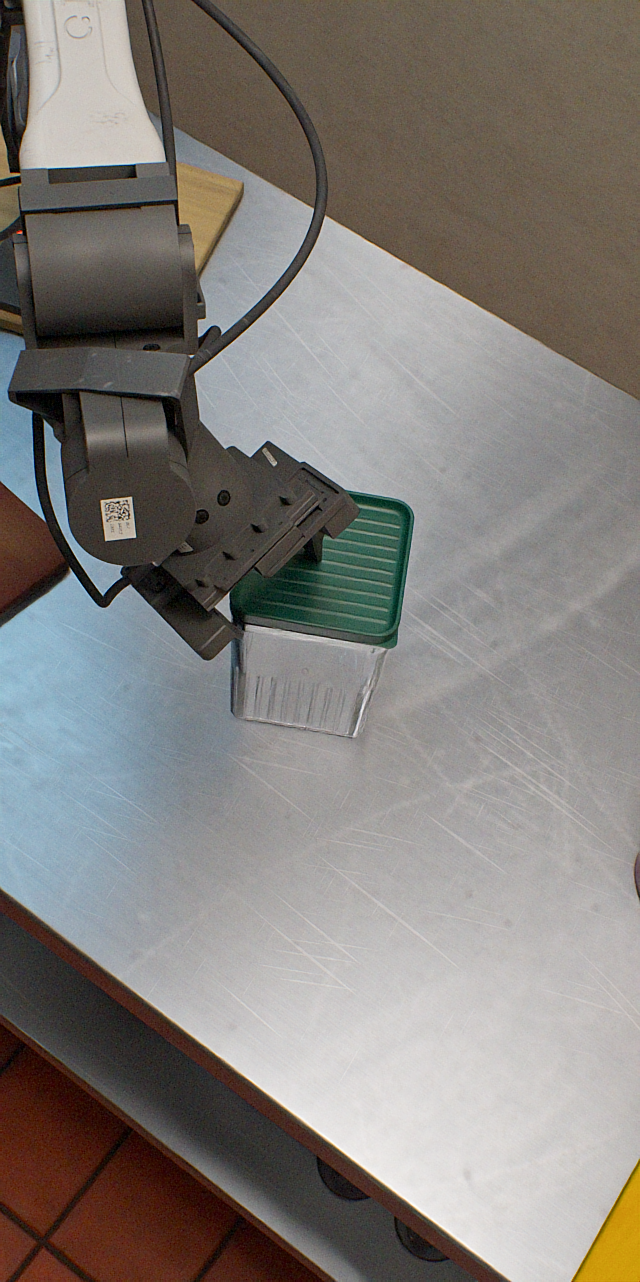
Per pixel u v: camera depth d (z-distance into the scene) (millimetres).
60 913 886
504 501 1076
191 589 748
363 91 1934
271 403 1101
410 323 1156
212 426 1085
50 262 644
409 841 932
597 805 957
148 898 896
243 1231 1650
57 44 671
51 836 910
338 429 1095
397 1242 1263
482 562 1046
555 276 1956
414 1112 846
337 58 1921
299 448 1082
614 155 1763
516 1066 865
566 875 930
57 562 998
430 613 1020
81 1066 1313
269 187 1218
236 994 871
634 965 904
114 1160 1675
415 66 1852
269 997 872
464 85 1826
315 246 1188
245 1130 1298
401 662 998
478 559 1047
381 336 1146
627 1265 804
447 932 903
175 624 771
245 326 669
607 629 1028
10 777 928
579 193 1835
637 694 1003
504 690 995
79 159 657
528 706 990
